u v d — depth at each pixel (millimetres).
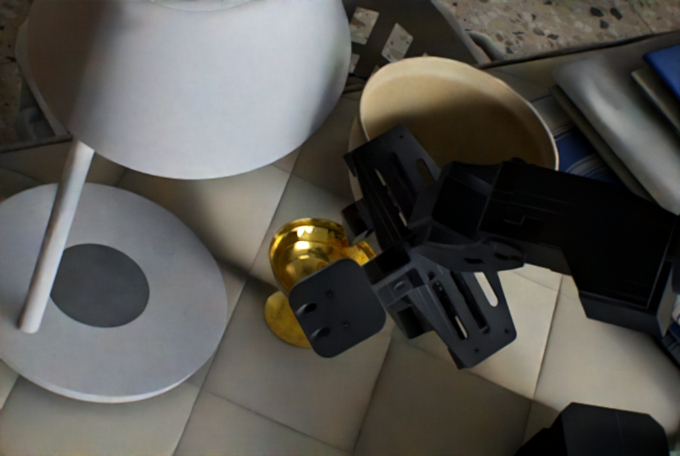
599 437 1257
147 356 1232
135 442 1204
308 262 1308
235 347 1285
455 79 1413
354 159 1083
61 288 1246
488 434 1310
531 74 1604
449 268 1044
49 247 1149
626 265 949
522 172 990
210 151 1036
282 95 1033
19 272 1243
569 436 1248
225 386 1259
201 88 1005
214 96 1010
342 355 1313
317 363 1301
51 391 1208
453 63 1405
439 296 1105
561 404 1353
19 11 2283
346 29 1097
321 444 1254
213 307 1278
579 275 954
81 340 1222
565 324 1410
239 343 1289
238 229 1361
